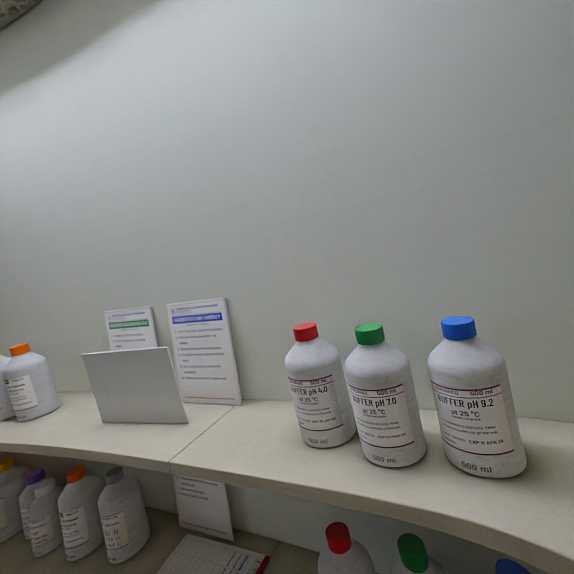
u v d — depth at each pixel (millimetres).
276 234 644
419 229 535
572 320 480
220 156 659
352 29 517
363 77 523
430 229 528
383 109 521
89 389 1017
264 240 658
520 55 447
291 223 626
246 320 719
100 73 738
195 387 787
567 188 452
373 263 577
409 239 545
